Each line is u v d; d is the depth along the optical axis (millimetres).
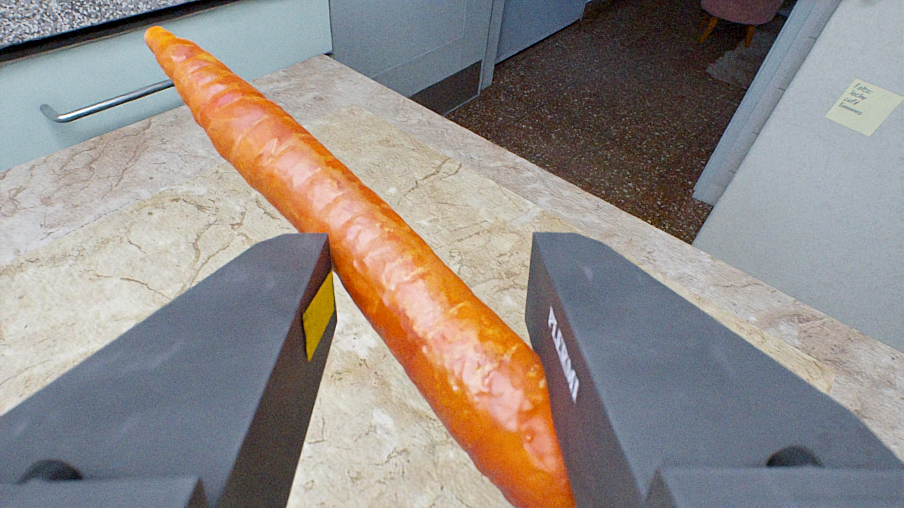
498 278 478
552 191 577
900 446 395
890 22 819
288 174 125
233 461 62
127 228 484
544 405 103
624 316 90
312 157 128
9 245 459
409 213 531
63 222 483
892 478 54
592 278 102
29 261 448
